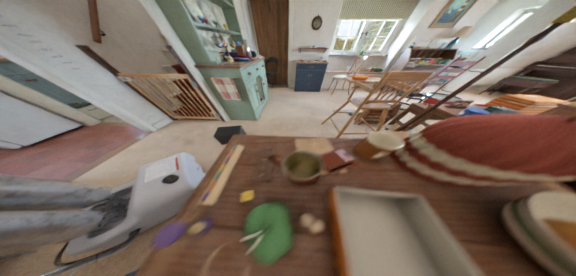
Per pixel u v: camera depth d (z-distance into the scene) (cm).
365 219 21.2
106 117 179.9
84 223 49.2
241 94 133.2
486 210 22.7
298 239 19.2
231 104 147.3
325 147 36.3
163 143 132.2
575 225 16.4
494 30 314.4
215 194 23.7
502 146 18.0
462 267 14.1
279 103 226.6
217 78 112.9
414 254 17.6
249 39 225.0
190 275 16.1
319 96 259.4
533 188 26.3
